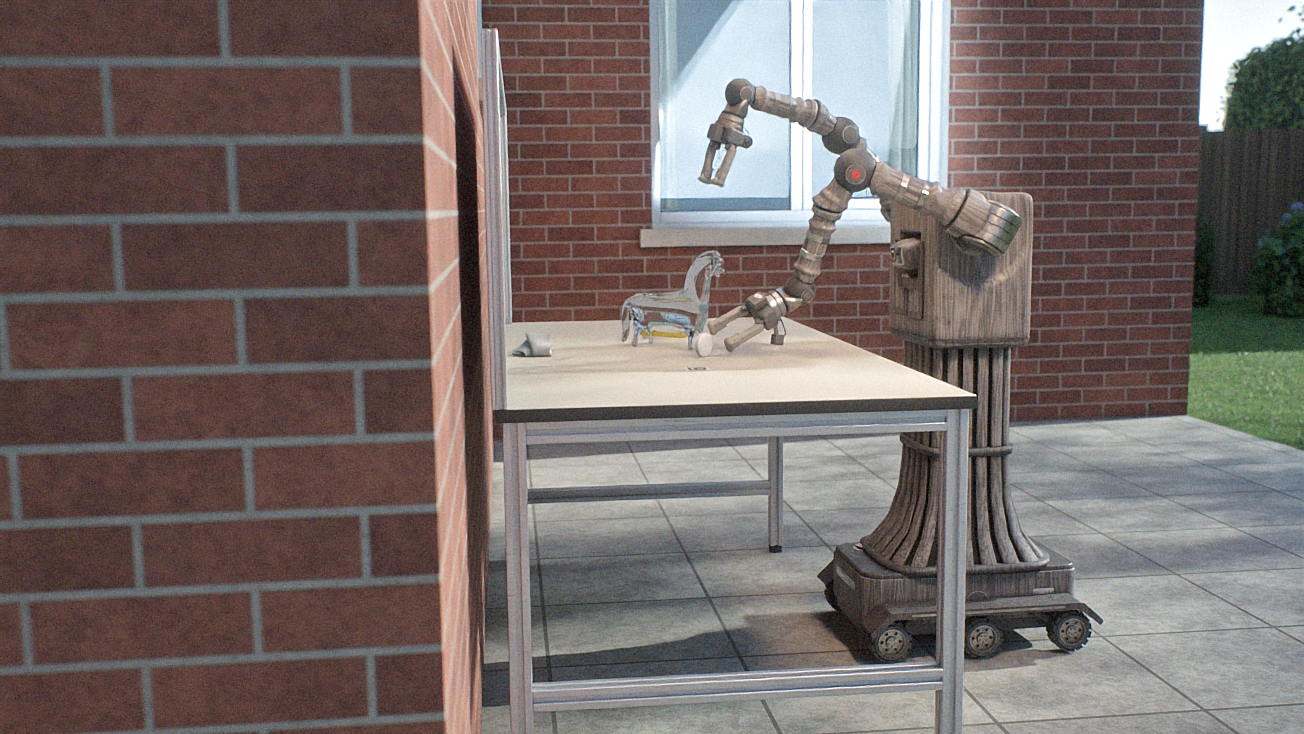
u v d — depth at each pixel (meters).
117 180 1.196
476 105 3.803
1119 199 5.915
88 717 1.258
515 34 5.489
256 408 1.238
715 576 3.550
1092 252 5.932
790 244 5.711
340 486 1.258
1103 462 5.031
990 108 5.785
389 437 1.257
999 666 2.833
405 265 1.238
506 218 3.603
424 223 1.235
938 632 2.248
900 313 3.000
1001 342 2.824
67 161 1.189
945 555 2.203
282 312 1.230
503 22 5.477
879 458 5.168
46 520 1.228
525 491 2.107
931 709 2.597
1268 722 2.511
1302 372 7.634
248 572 1.258
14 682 1.244
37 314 1.203
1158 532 3.959
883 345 5.867
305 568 1.264
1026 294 2.815
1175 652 2.906
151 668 1.258
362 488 1.261
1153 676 2.761
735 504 4.403
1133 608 3.224
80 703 1.255
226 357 1.229
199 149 1.201
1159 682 2.726
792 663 2.868
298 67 1.202
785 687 2.211
